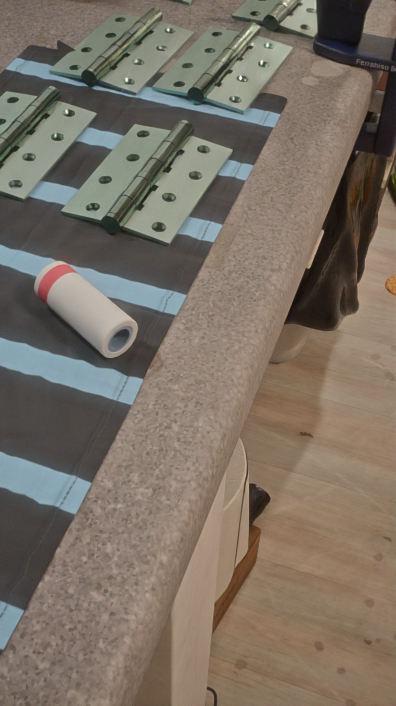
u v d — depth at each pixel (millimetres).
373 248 2008
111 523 362
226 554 1164
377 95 824
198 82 575
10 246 478
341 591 1419
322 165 540
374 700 1298
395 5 695
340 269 1484
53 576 345
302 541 1480
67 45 620
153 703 823
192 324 442
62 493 370
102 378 415
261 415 1665
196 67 606
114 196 503
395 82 629
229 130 561
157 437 393
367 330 1827
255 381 441
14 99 576
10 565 347
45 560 349
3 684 315
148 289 458
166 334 437
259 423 1651
